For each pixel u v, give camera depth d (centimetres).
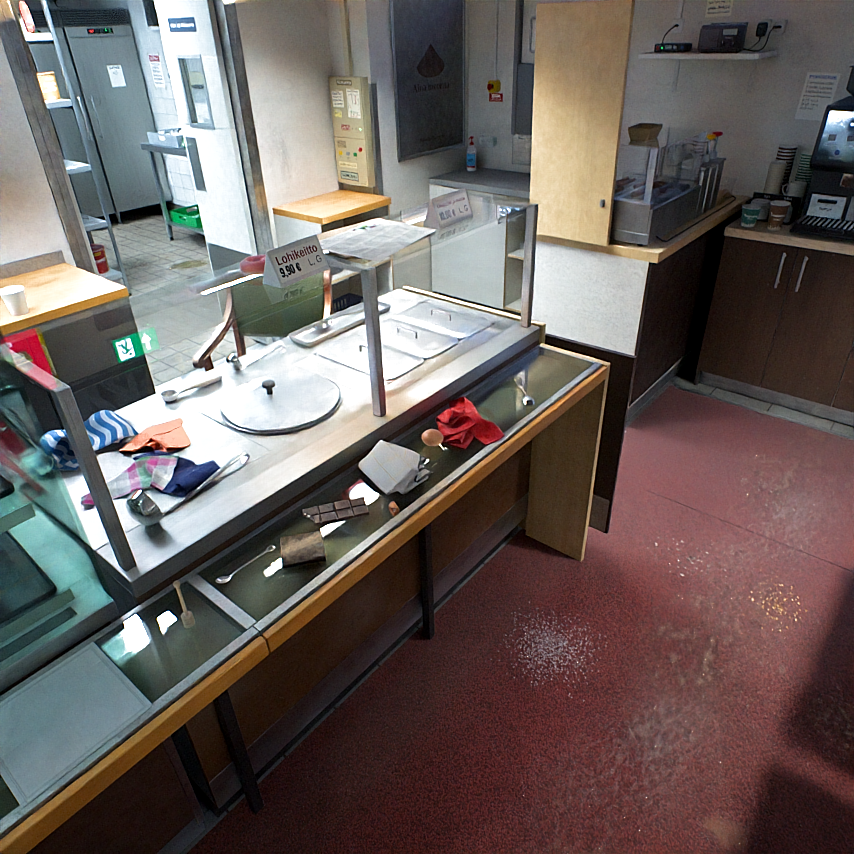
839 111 274.0
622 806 172.8
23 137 278.4
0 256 286.3
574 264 306.5
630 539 260.3
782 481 289.0
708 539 258.9
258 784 180.9
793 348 321.4
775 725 191.0
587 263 301.9
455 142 446.9
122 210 700.8
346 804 175.6
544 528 255.6
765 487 285.8
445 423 174.0
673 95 360.4
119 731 102.4
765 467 298.2
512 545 259.5
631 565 248.0
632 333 302.5
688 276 325.8
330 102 395.1
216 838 169.2
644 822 169.2
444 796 176.5
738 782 177.2
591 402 214.6
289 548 135.2
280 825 171.5
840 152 278.2
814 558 248.1
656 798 174.3
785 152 326.7
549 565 249.4
